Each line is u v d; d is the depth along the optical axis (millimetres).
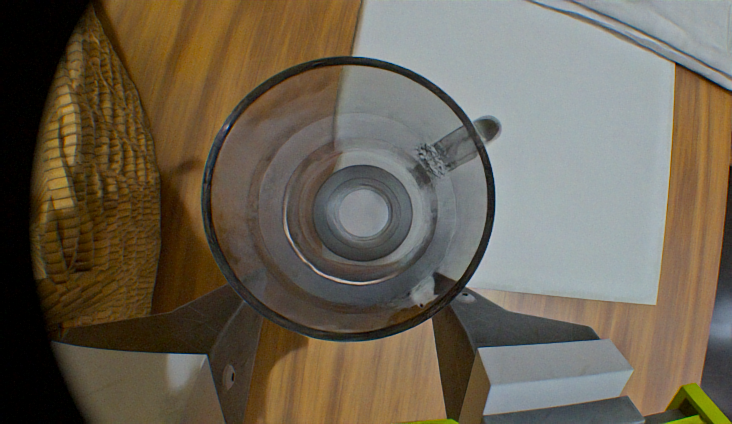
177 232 200
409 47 234
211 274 203
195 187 203
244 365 97
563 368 83
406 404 227
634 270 267
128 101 164
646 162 273
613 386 86
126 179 148
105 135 124
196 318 84
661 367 272
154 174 190
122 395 57
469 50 243
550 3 253
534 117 252
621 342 264
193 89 204
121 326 75
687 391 92
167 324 79
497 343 91
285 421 210
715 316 1399
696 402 89
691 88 287
